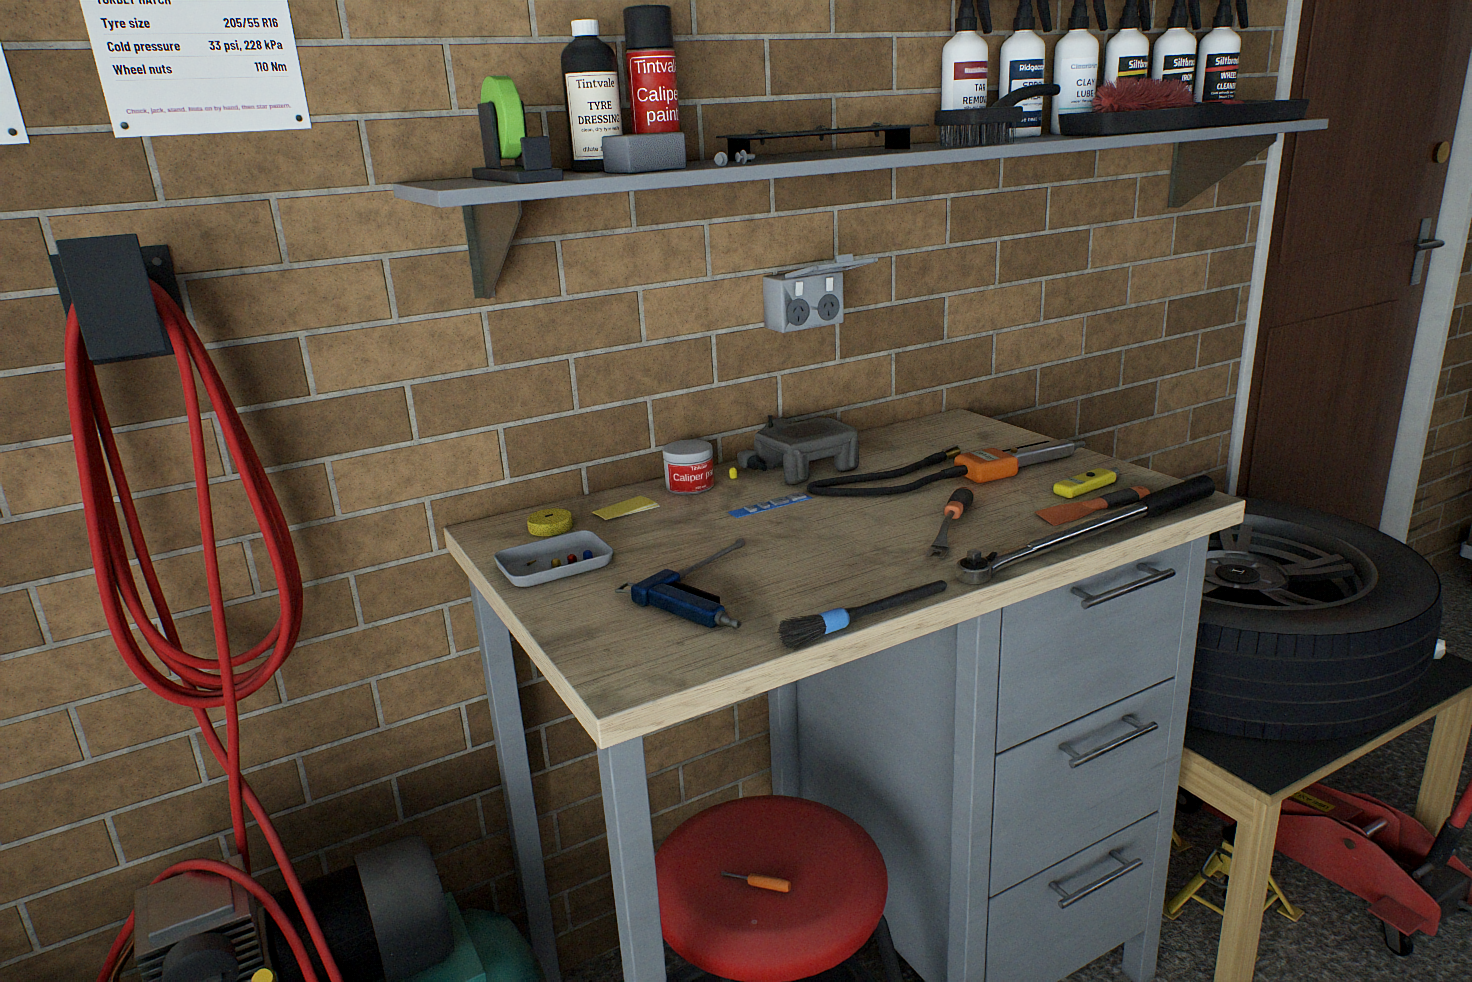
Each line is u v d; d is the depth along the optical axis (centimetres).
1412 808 212.9
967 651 129.5
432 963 132.2
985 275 185.3
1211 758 161.4
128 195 117.2
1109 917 162.4
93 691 130.5
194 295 123.3
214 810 142.7
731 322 161.6
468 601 152.8
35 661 126.2
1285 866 198.9
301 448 134.6
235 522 133.1
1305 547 194.5
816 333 170.4
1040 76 167.0
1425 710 171.7
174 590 131.8
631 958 113.8
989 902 145.1
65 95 111.7
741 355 164.3
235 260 124.4
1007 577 122.5
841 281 162.9
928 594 118.3
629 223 148.4
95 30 111.2
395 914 127.8
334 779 150.3
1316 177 231.8
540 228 142.0
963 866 141.1
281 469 134.1
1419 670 164.3
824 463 164.8
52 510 122.4
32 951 136.0
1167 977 175.5
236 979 115.1
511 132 120.1
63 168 113.5
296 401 132.6
